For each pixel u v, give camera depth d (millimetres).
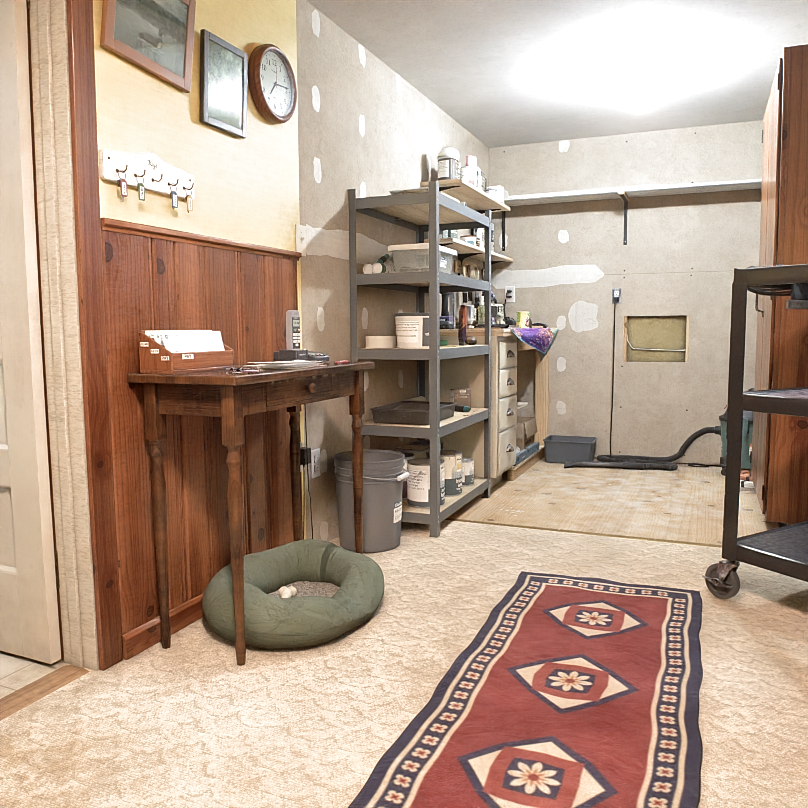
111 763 1440
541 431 4909
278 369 2031
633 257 4597
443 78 3530
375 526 2805
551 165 4747
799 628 2060
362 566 2272
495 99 3861
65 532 1820
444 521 3279
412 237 3704
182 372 1873
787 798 1307
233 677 1808
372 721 1599
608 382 4736
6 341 1799
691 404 4542
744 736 1515
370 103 3201
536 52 3196
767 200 3150
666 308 4547
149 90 1943
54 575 1855
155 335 1875
